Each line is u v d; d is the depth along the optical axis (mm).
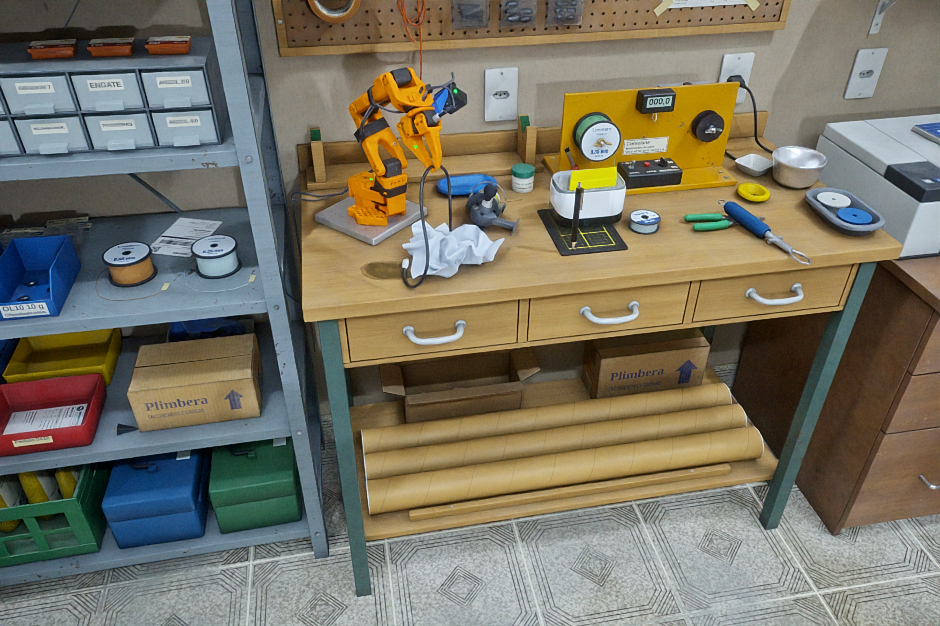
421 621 1730
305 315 1260
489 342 1410
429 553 1878
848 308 1533
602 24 1623
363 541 1665
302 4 1482
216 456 1789
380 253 1396
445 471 1771
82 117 1188
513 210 1536
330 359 1355
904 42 1810
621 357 1972
